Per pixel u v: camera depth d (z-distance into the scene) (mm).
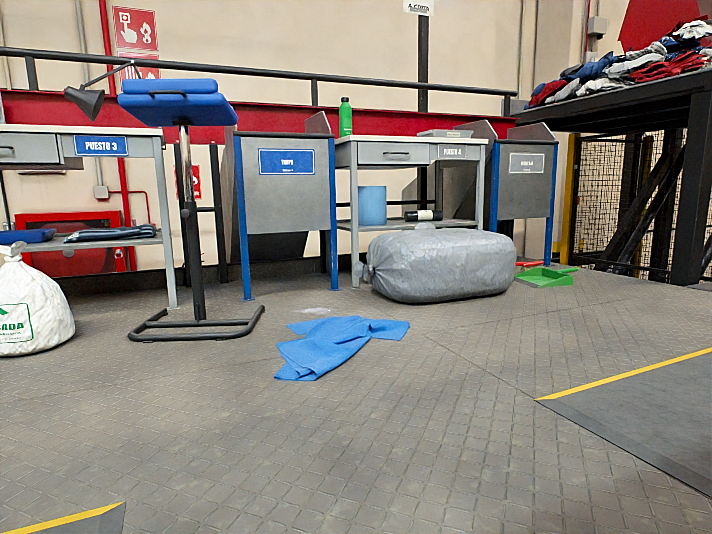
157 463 804
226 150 2199
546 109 2813
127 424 941
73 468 794
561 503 684
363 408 990
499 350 1322
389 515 666
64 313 1425
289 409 992
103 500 710
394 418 945
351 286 2218
